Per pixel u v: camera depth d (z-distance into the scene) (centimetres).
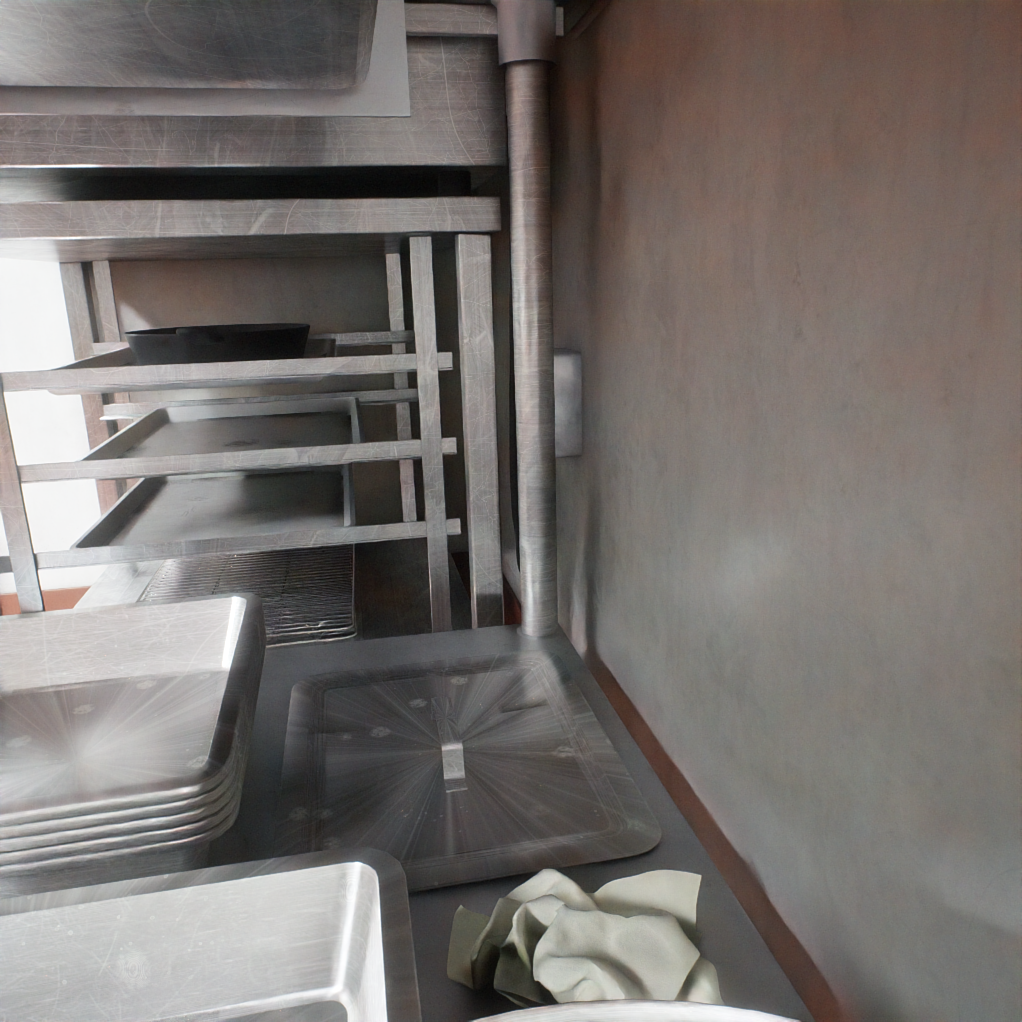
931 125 34.8
